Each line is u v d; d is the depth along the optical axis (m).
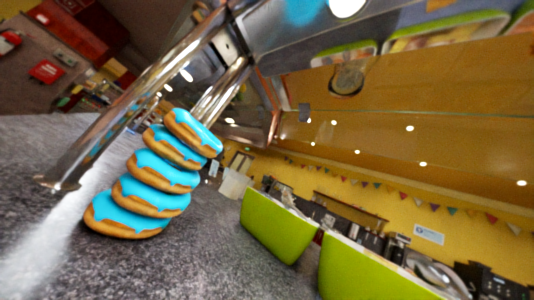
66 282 0.075
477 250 1.792
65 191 0.141
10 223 0.083
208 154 0.172
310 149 3.753
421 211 2.359
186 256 0.157
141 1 1.379
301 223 0.275
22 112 1.464
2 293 0.056
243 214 0.367
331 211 3.134
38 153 0.169
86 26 1.690
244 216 0.363
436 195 2.356
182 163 0.157
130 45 2.361
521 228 1.646
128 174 0.142
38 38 1.418
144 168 0.129
